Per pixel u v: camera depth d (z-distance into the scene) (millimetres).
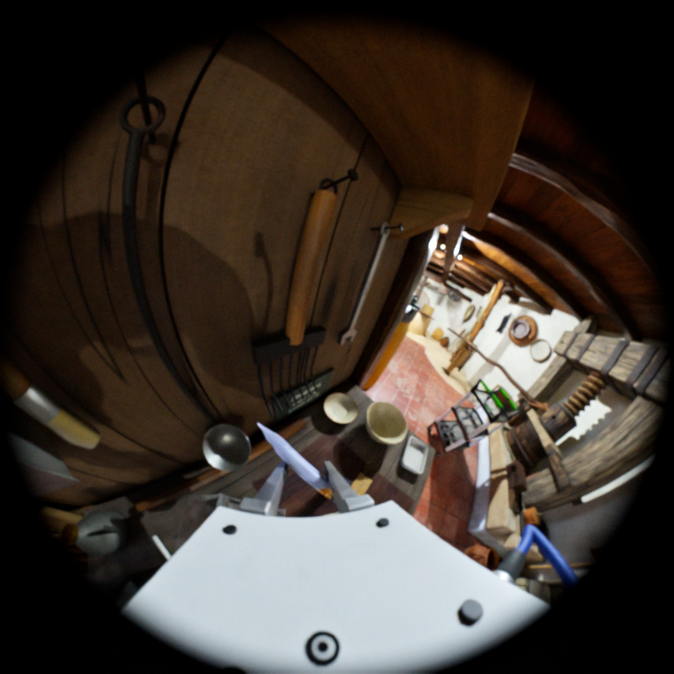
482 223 109
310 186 87
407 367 2467
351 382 582
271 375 191
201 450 168
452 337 4483
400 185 145
